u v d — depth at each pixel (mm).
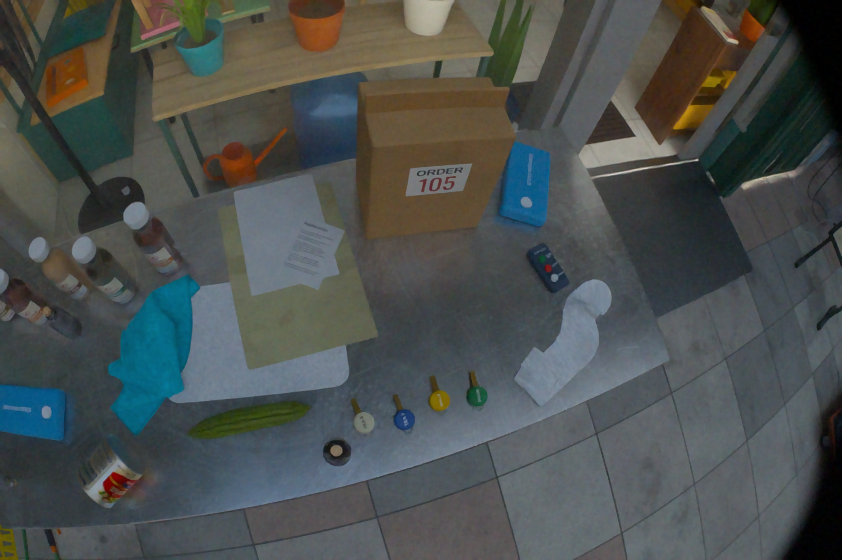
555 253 801
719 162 1780
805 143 1607
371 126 586
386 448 675
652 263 1664
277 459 666
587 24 911
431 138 580
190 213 824
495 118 598
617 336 742
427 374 719
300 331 738
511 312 758
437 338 741
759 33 1219
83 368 709
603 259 799
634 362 723
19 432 630
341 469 663
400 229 786
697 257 1682
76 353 719
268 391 702
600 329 747
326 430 685
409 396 706
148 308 716
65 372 704
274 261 786
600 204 845
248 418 653
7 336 724
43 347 720
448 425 689
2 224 961
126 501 627
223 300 756
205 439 674
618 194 1786
